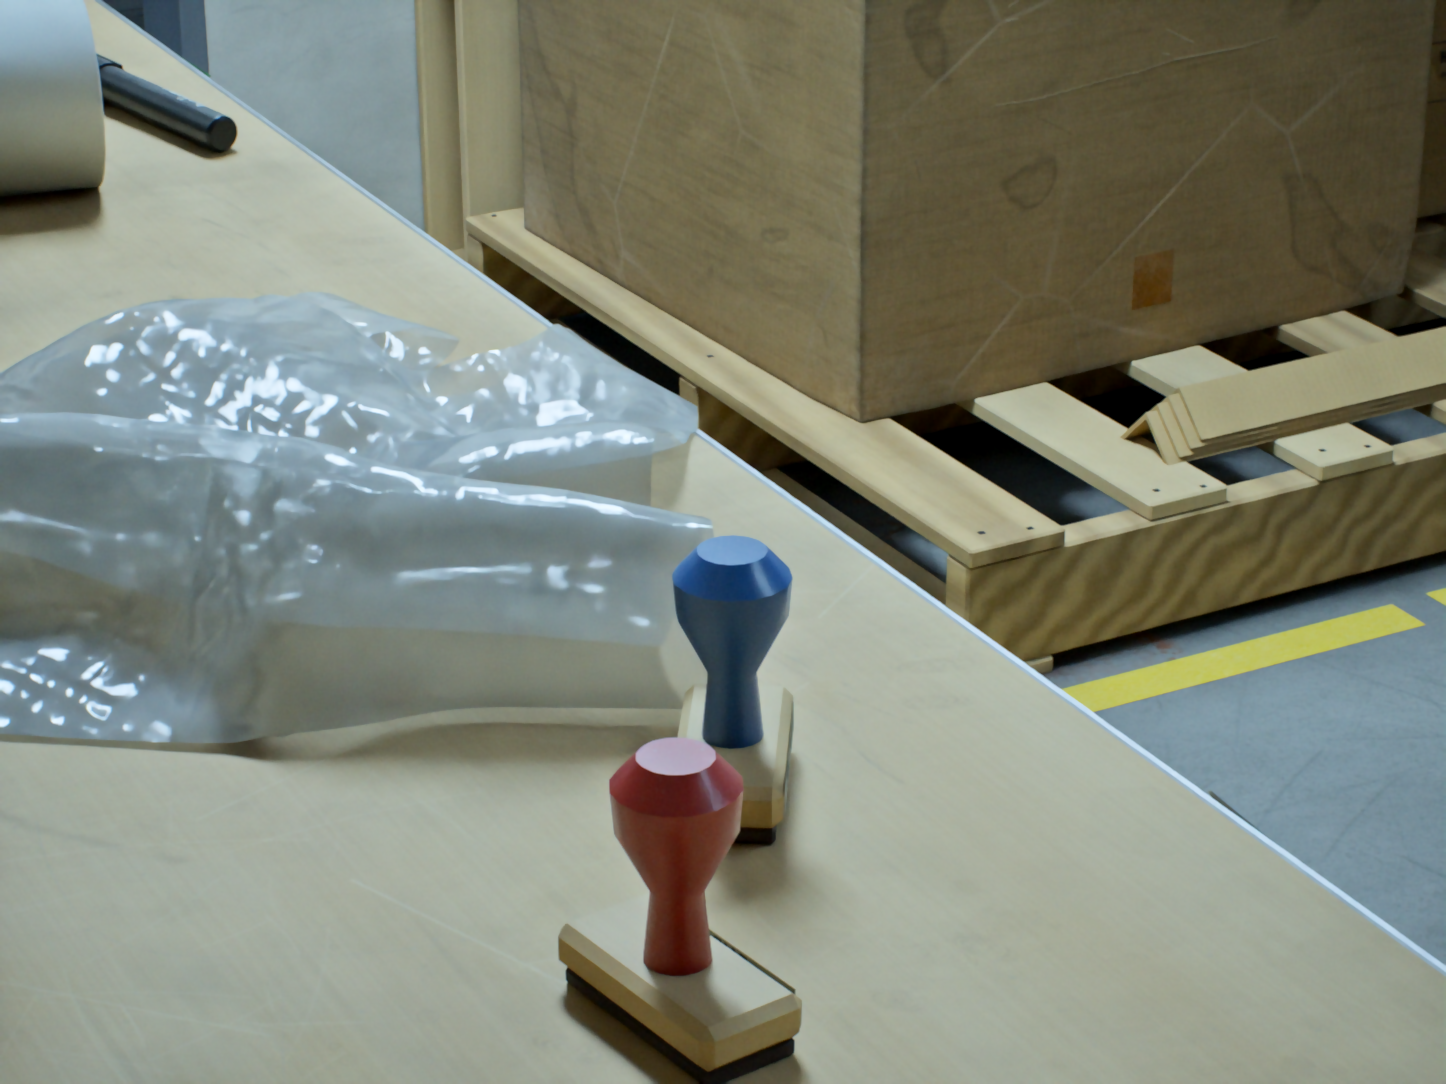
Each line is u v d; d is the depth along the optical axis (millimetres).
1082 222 3288
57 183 1474
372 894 948
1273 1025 886
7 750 1025
